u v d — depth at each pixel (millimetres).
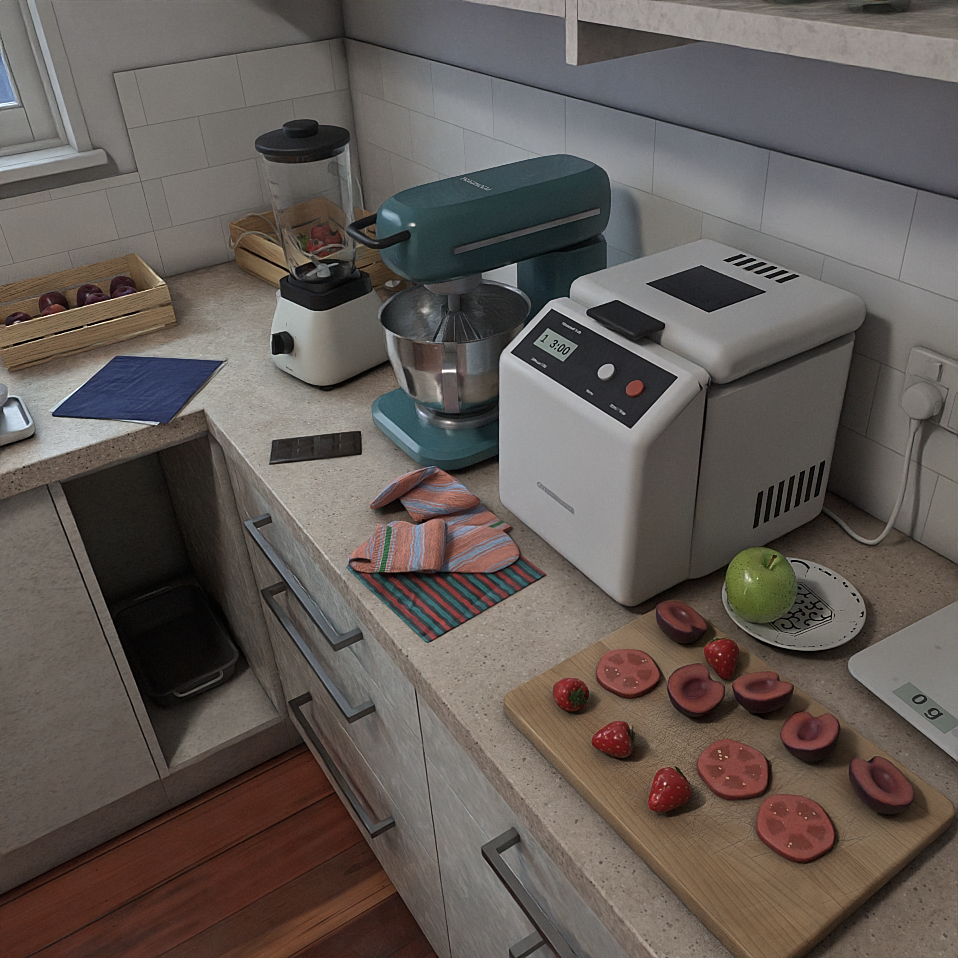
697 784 817
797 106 1050
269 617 1711
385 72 1815
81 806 1722
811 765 828
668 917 741
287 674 1758
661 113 1233
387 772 1338
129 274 1847
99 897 1763
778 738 854
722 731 864
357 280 1476
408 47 1724
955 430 1002
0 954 1681
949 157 920
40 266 1796
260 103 1883
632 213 1340
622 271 1080
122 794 1763
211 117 1843
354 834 1848
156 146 1812
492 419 1318
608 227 1397
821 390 1014
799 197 1081
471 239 1158
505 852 999
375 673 1202
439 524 1119
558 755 851
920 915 732
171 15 1730
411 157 1845
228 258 1994
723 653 910
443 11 1586
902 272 1000
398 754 1247
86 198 1786
